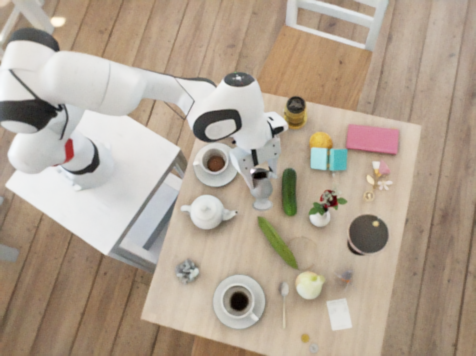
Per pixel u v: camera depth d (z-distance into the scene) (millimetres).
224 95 1140
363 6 2645
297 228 1586
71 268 2375
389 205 1583
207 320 1529
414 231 2291
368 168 1622
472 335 2146
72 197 1668
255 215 1610
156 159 1681
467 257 2240
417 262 2251
